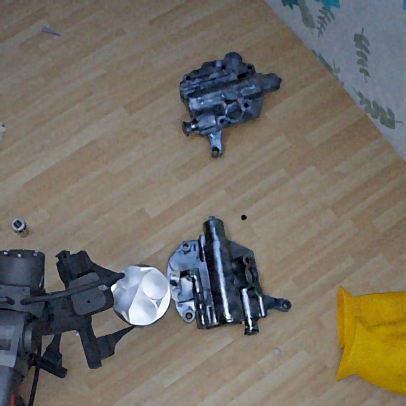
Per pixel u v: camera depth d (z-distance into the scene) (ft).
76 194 3.827
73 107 3.954
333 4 3.478
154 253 3.747
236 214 3.797
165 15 4.104
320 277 3.714
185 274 3.630
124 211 3.803
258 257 3.740
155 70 4.009
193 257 3.600
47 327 2.610
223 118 3.744
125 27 4.084
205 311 3.516
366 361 3.436
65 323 2.648
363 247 3.753
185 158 3.875
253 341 3.635
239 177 3.848
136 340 3.639
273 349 3.621
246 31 4.076
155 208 3.806
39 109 3.953
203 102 3.749
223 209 3.804
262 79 3.800
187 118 3.933
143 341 3.638
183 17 4.100
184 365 3.608
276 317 3.664
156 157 3.877
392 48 3.263
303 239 3.764
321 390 3.574
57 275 3.721
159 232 3.774
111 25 4.088
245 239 3.764
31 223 3.789
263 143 3.896
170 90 3.977
